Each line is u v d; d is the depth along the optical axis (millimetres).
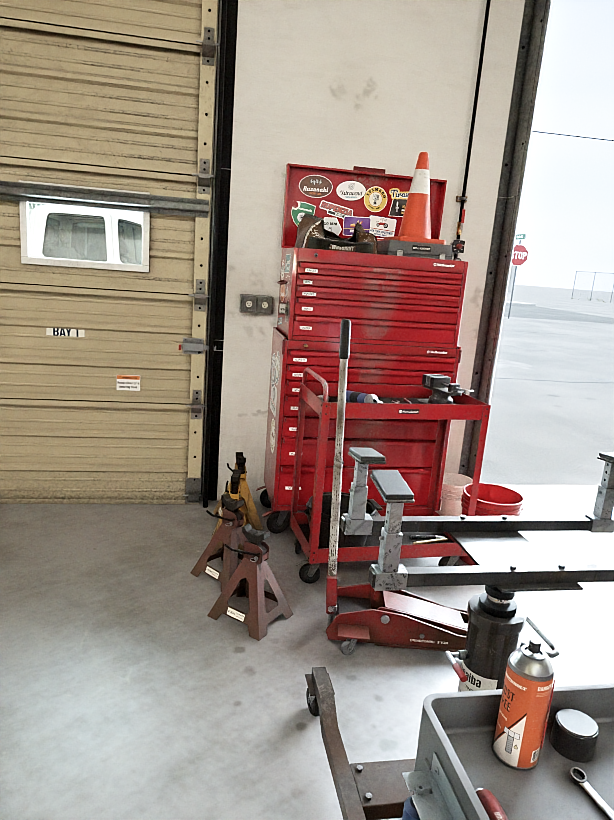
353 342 3095
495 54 3353
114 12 2984
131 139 3134
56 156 3050
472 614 1529
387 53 3257
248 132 3234
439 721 952
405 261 3036
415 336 3141
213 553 3032
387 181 3388
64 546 3005
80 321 3306
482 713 963
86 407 3427
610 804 846
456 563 2986
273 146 3272
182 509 3546
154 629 2401
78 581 2702
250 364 3541
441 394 2930
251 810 1646
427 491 3369
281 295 3301
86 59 3013
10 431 3372
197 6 3035
